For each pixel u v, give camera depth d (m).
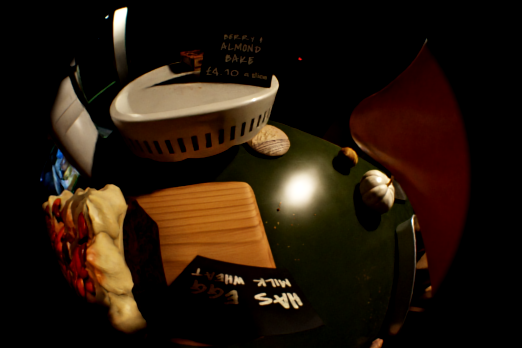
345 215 0.219
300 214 0.206
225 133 0.142
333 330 0.091
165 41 1.311
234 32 0.110
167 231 0.121
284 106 1.916
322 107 1.724
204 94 0.126
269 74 0.149
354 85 0.907
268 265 0.125
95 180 0.131
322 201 0.227
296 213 0.206
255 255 0.129
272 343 0.083
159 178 0.191
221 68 0.138
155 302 0.052
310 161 0.275
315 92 1.913
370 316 0.093
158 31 0.974
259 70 0.145
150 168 0.196
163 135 0.109
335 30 0.910
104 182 0.153
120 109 0.097
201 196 0.153
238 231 0.140
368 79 0.783
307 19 0.909
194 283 0.071
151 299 0.051
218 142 0.147
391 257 0.174
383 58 0.514
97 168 0.129
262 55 0.133
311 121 2.128
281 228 0.189
